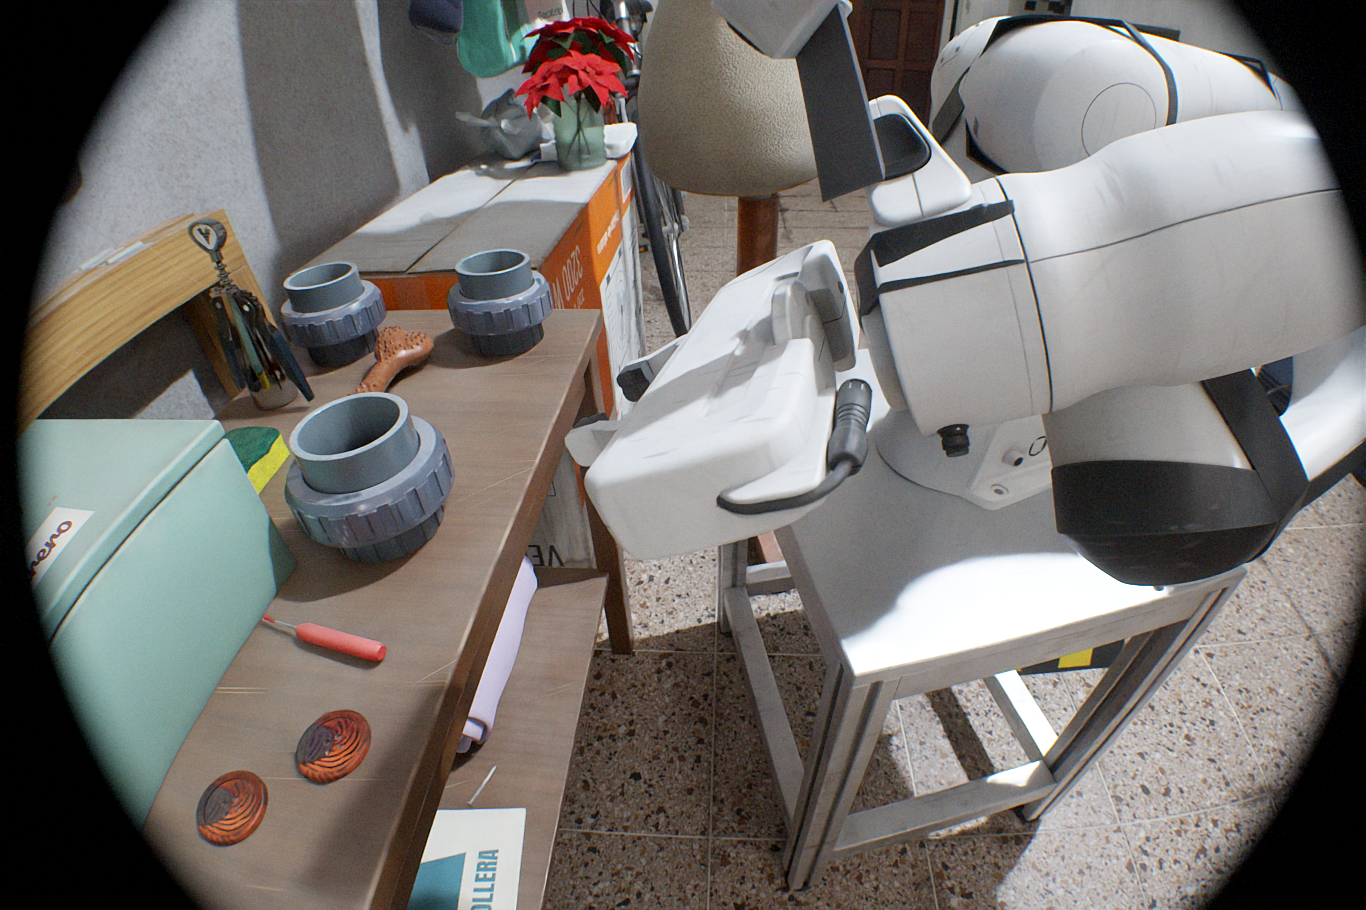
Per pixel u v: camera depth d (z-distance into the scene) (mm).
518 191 1121
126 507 250
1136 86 305
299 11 809
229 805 247
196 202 667
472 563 379
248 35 711
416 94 1198
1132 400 232
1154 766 824
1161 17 2329
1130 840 741
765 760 875
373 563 379
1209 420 217
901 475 583
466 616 346
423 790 277
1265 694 894
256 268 785
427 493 365
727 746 893
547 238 877
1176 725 874
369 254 848
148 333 611
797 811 627
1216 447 216
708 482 178
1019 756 859
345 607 350
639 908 714
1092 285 171
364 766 272
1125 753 847
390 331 561
